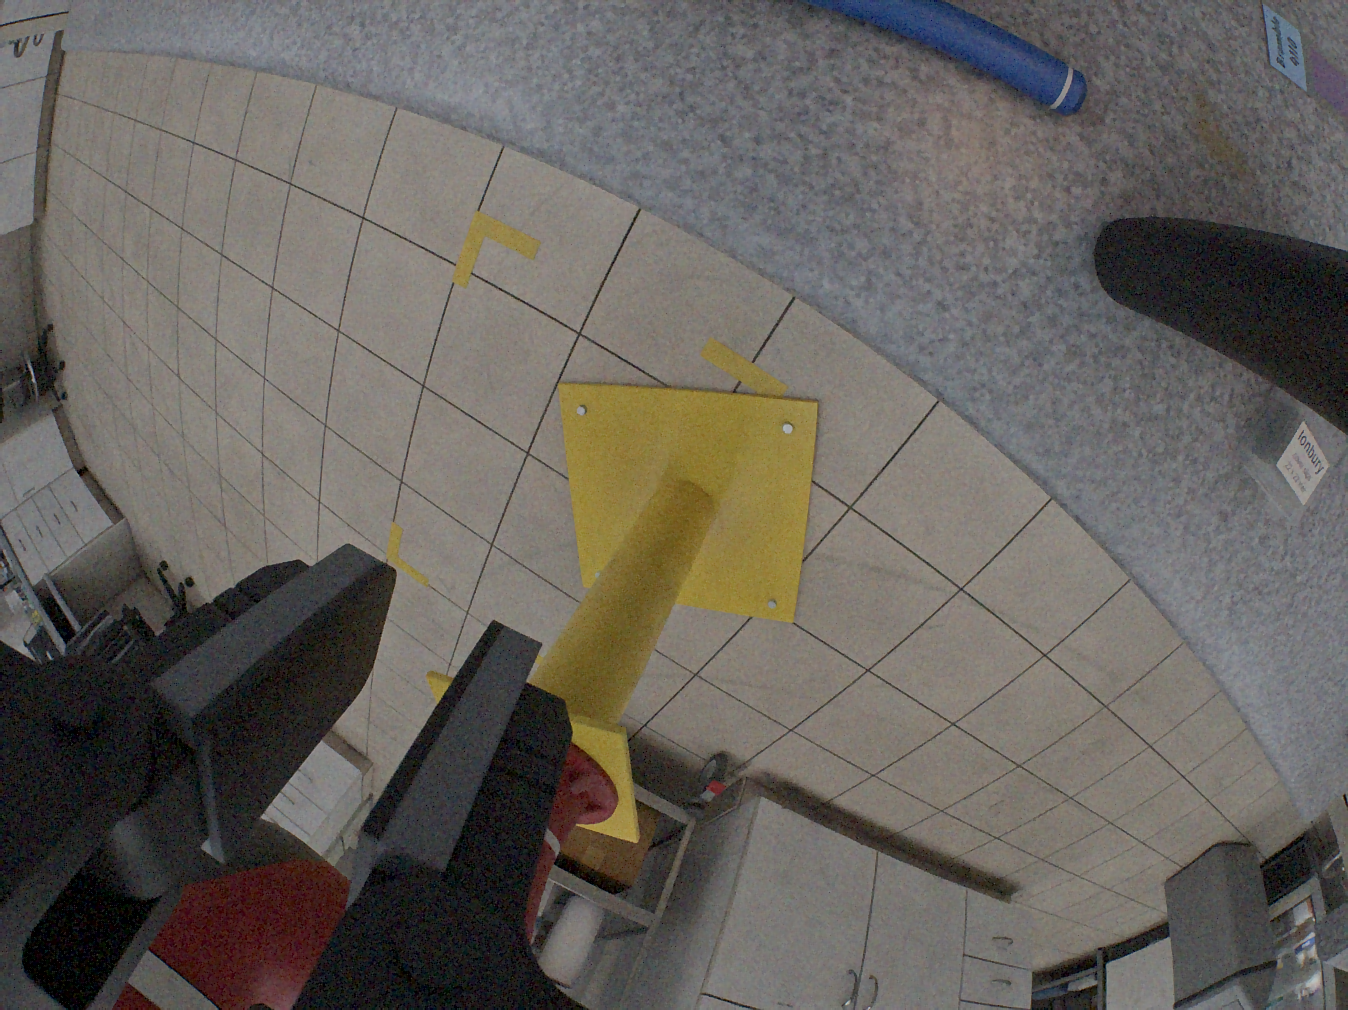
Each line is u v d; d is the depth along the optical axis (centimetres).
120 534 246.4
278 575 5.5
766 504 104.8
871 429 91.9
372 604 6.1
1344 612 10.2
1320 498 9.6
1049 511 86.6
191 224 114.6
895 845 152.6
